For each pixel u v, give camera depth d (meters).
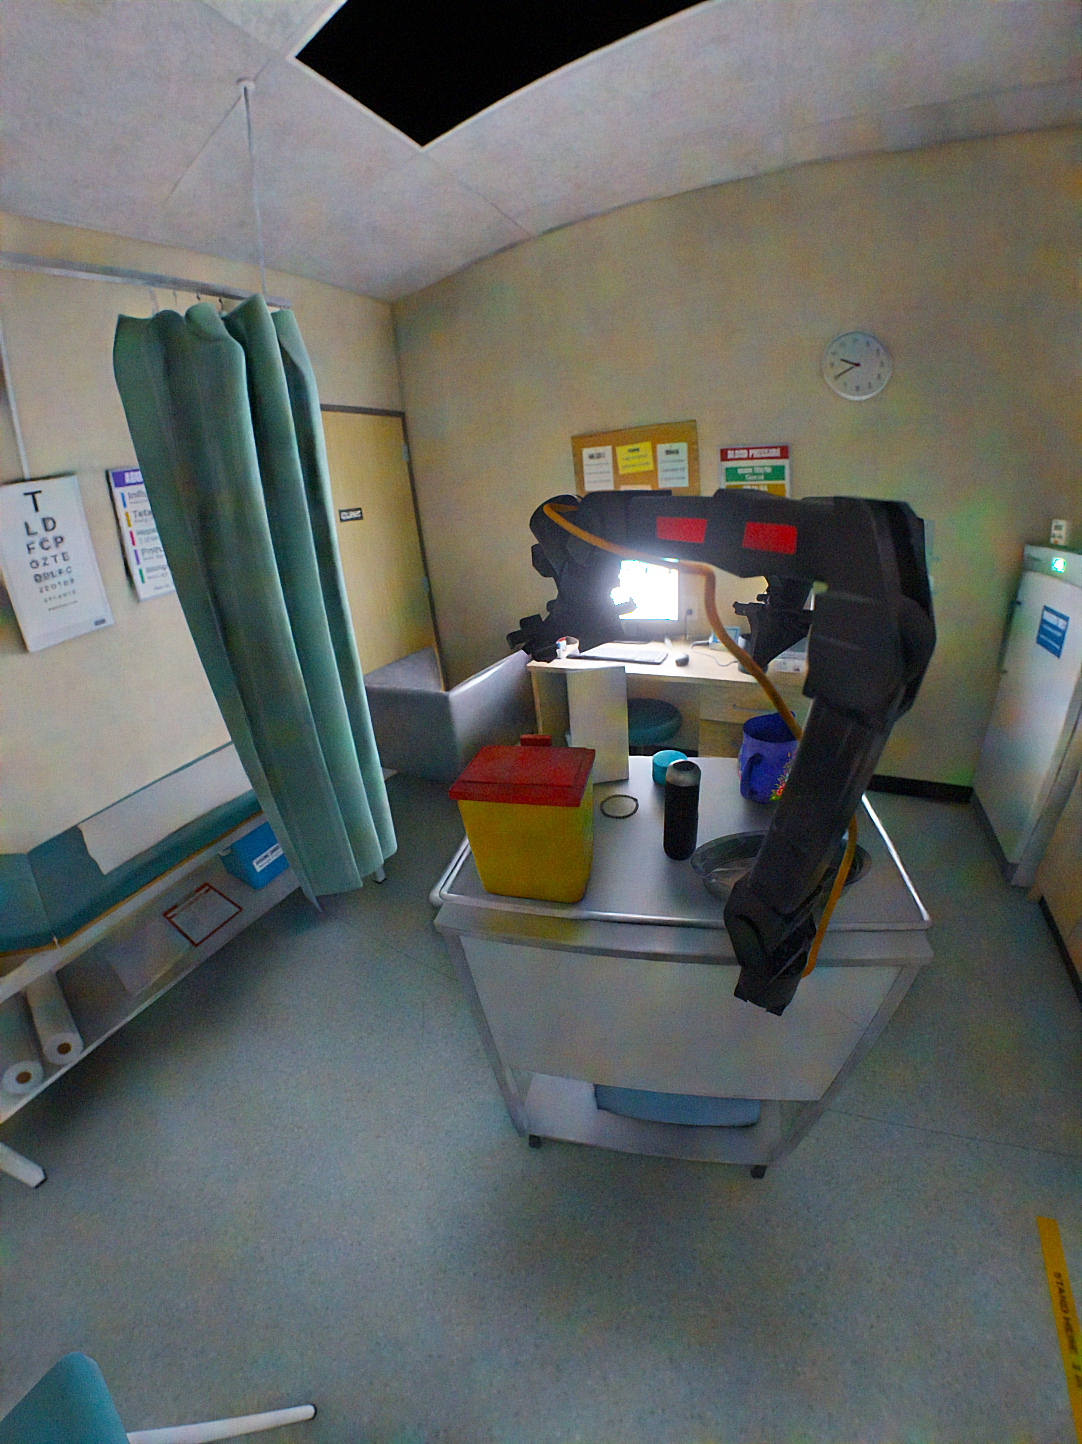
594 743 0.802
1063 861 1.057
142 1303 0.525
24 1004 1.009
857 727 0.255
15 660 1.101
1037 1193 0.537
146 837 1.181
